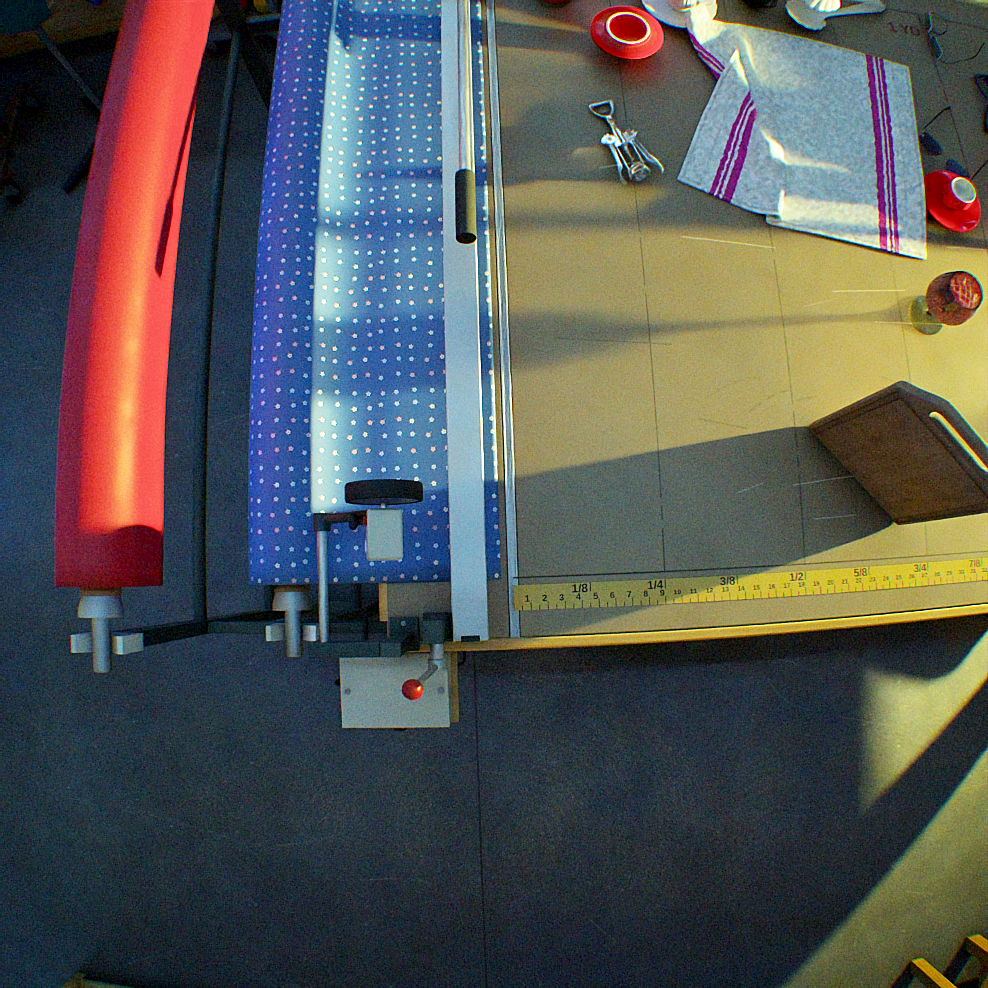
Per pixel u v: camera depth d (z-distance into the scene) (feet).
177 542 6.539
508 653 6.411
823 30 3.919
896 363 3.664
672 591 3.538
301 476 3.487
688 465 3.608
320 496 3.530
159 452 3.140
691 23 3.794
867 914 6.072
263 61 4.868
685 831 6.210
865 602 3.523
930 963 5.982
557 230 3.752
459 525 3.332
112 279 2.859
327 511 3.543
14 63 7.219
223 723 6.350
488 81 3.866
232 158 6.979
